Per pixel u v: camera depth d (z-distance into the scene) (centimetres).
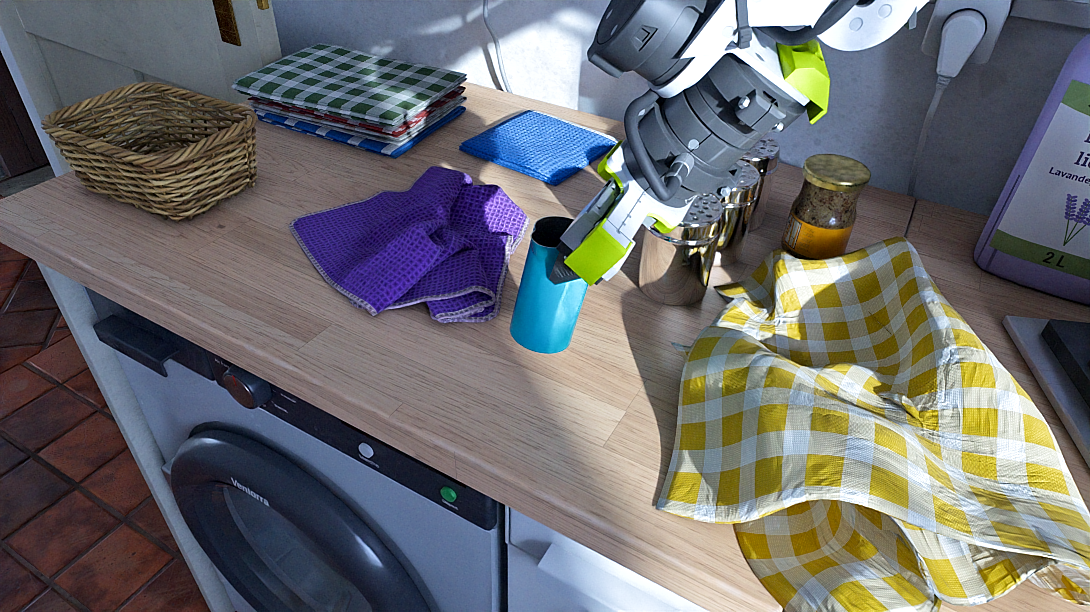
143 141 84.1
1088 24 69.0
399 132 86.1
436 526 71.7
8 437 166.3
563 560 60.0
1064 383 57.7
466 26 107.4
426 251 64.8
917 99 81.5
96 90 145.2
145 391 94.2
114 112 80.5
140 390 94.9
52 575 139.2
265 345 59.6
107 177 74.0
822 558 42.8
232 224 74.4
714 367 51.9
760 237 75.8
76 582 137.9
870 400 51.3
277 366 58.4
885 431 44.0
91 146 70.0
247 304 63.9
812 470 42.0
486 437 52.5
